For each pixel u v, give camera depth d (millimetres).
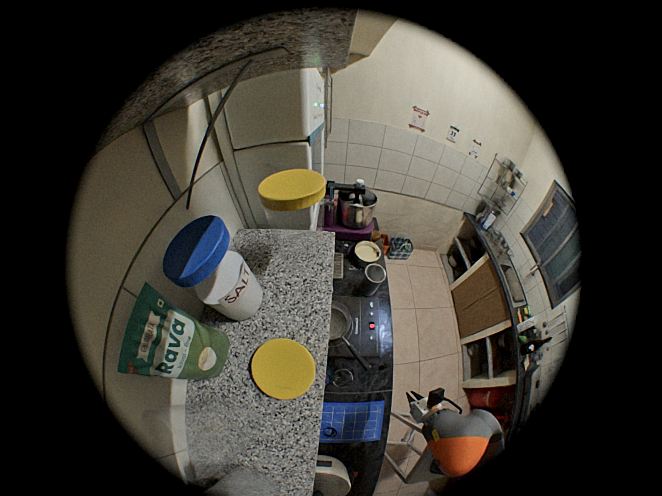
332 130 967
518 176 535
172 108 67
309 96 164
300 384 179
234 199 338
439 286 1720
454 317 1464
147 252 123
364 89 629
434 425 159
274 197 176
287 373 188
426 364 1202
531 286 597
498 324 772
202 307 253
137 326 70
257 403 167
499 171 743
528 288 640
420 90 504
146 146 71
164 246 156
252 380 190
